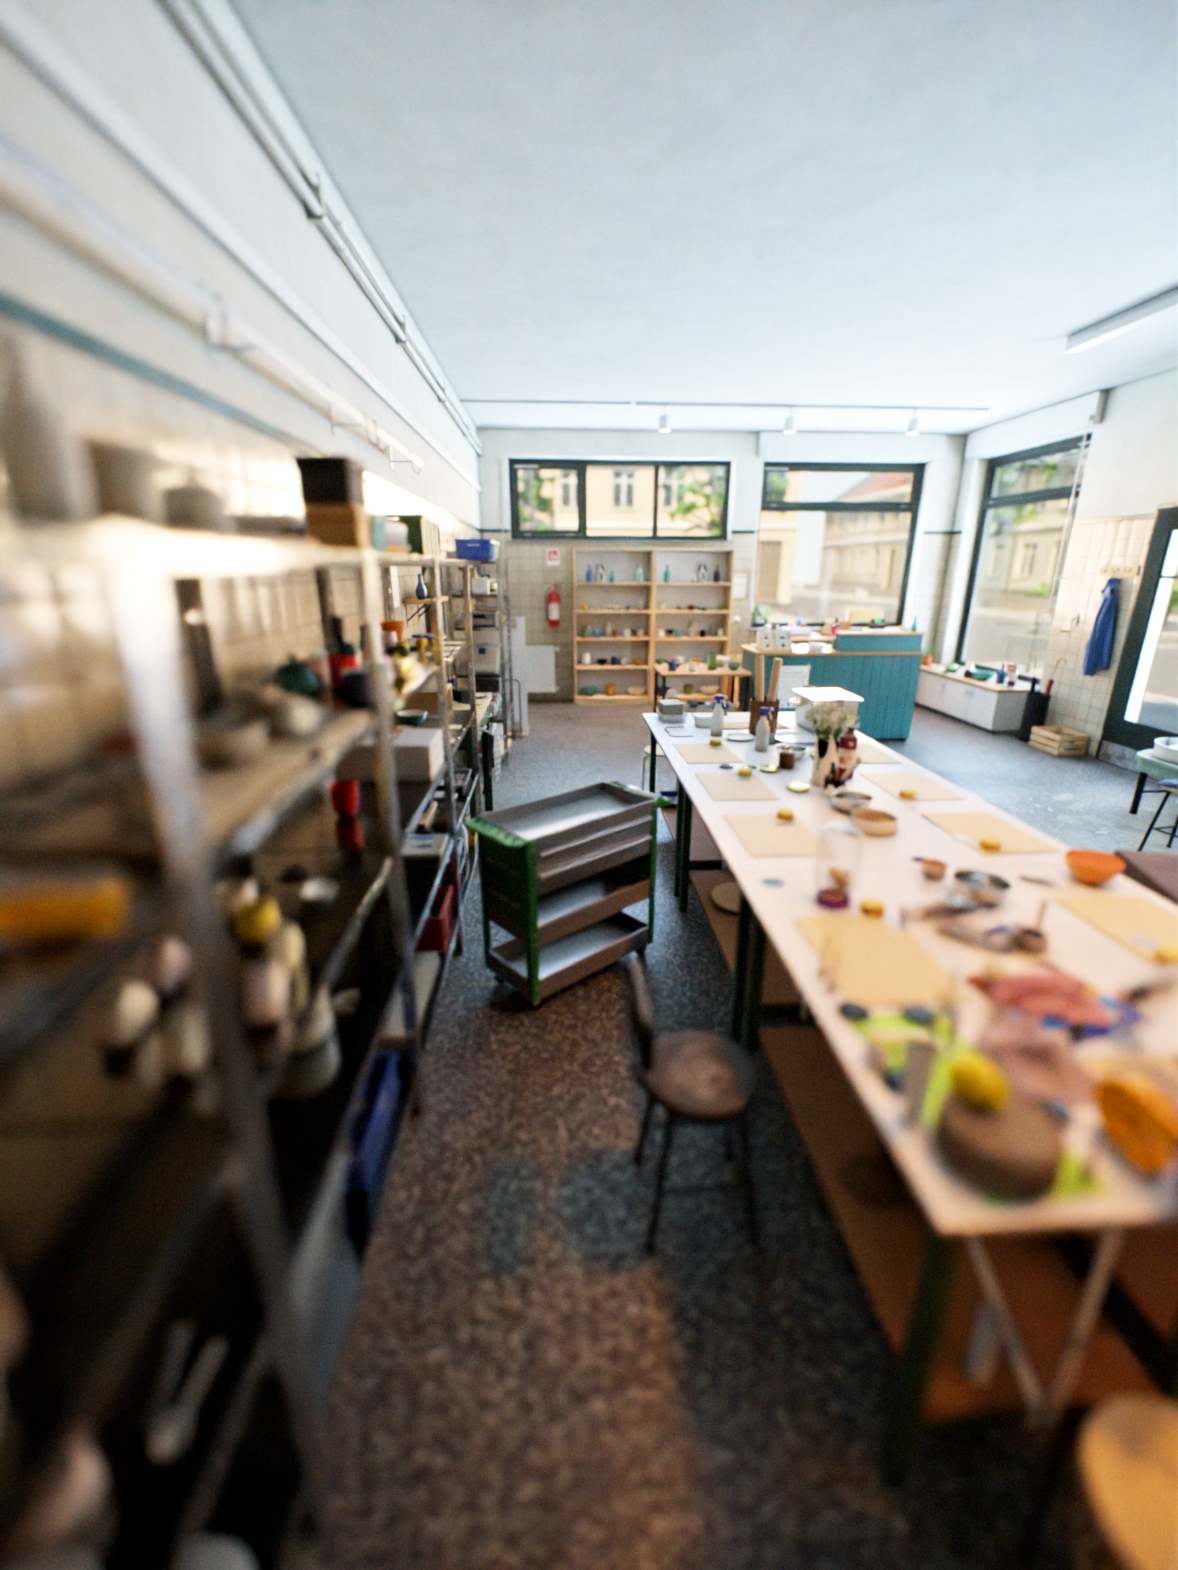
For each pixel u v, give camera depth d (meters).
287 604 2.310
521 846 2.472
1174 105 2.371
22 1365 0.685
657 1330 1.595
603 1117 2.214
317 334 2.593
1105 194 2.941
